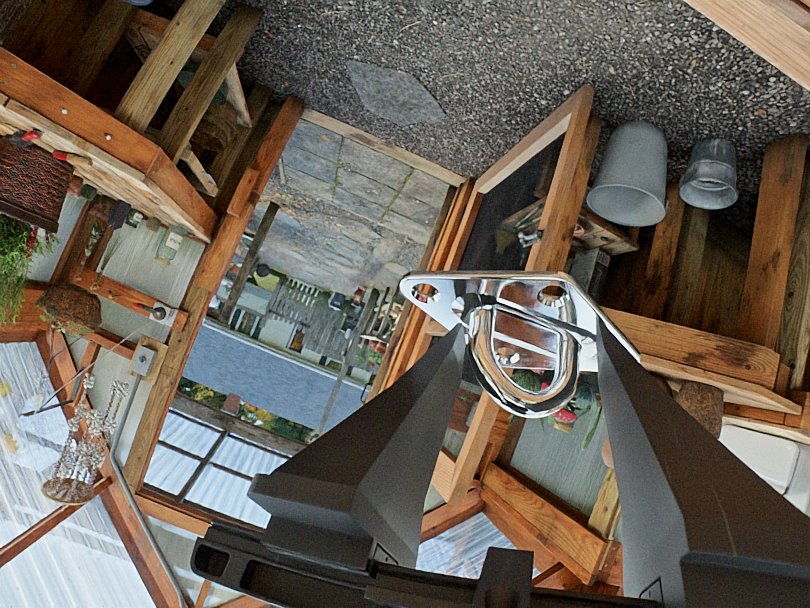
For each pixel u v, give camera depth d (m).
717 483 0.066
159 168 1.089
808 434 0.780
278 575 0.100
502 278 0.126
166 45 1.006
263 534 0.096
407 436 0.105
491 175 1.761
